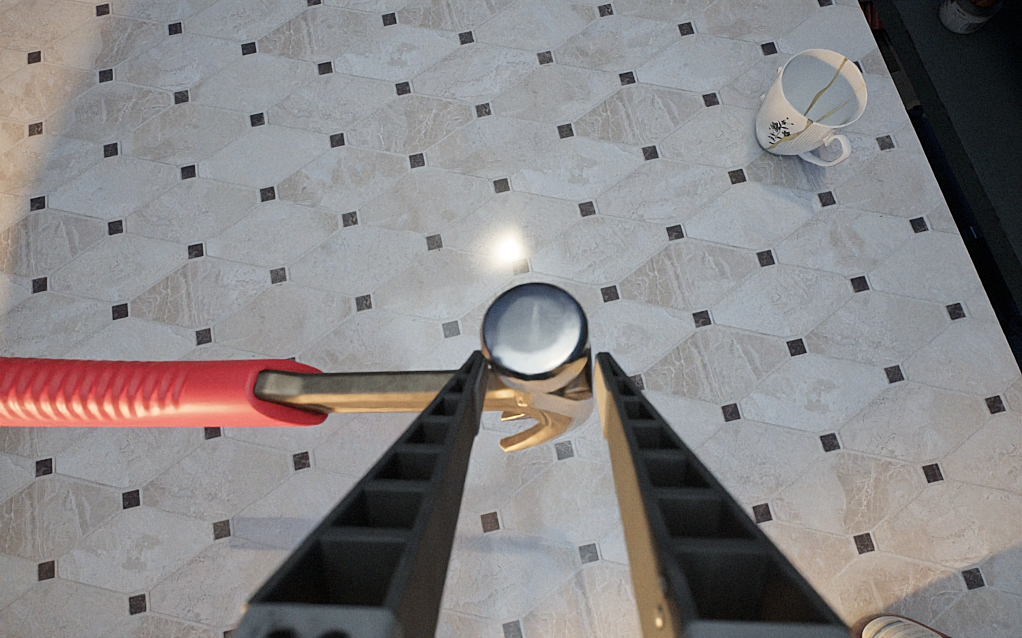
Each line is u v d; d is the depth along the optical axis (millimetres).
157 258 579
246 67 630
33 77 633
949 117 870
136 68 633
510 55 625
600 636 488
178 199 594
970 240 1214
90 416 224
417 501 102
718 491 100
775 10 631
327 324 558
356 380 213
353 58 629
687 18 631
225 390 213
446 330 554
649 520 93
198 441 535
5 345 561
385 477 111
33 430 541
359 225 582
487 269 568
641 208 579
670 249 568
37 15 652
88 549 514
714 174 586
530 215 580
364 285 567
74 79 631
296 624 70
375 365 548
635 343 547
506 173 592
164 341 558
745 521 91
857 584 492
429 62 625
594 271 565
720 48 621
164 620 499
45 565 512
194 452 532
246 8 648
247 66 630
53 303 570
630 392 149
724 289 557
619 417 131
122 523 519
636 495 105
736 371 538
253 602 74
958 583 491
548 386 156
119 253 581
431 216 583
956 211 1234
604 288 560
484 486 519
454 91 616
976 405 525
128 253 581
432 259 572
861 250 563
